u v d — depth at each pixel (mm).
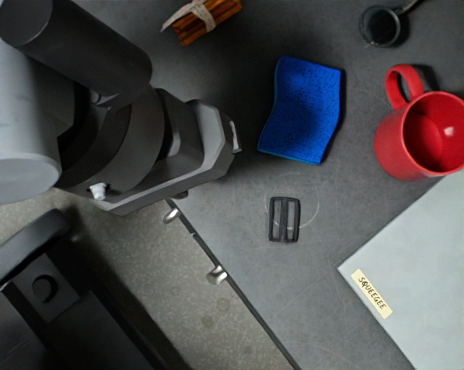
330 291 826
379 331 838
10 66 365
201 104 541
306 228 817
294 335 824
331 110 783
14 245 1387
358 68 811
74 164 431
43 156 367
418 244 828
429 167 828
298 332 825
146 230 1618
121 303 1622
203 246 1420
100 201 566
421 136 824
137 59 411
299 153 782
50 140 376
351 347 835
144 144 469
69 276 1402
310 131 782
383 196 827
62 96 397
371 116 818
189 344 1651
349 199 821
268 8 792
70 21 352
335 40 805
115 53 390
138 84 419
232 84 793
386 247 823
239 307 1660
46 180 392
